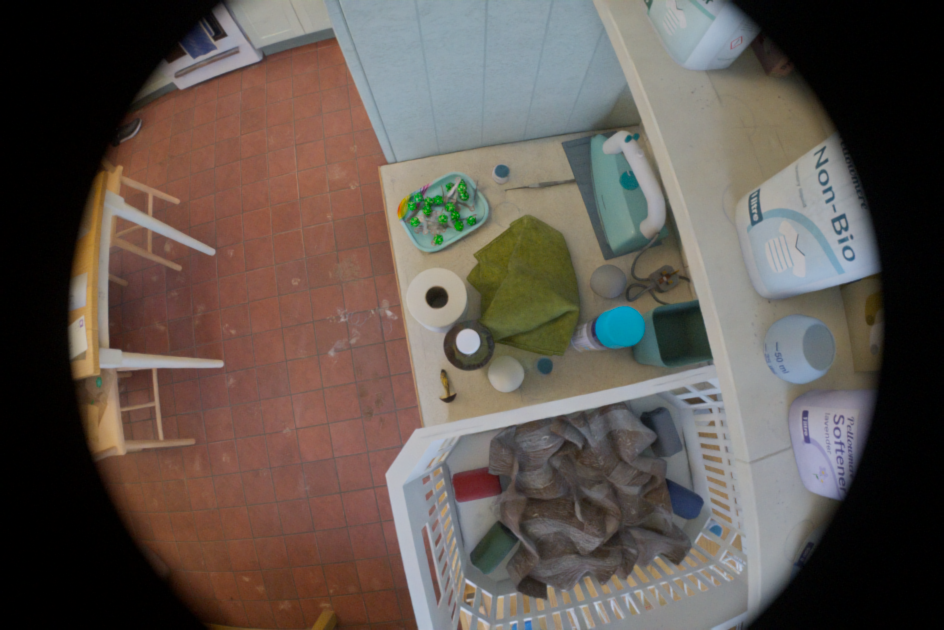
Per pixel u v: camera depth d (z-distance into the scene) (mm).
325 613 1434
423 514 504
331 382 1595
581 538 608
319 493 1528
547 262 705
